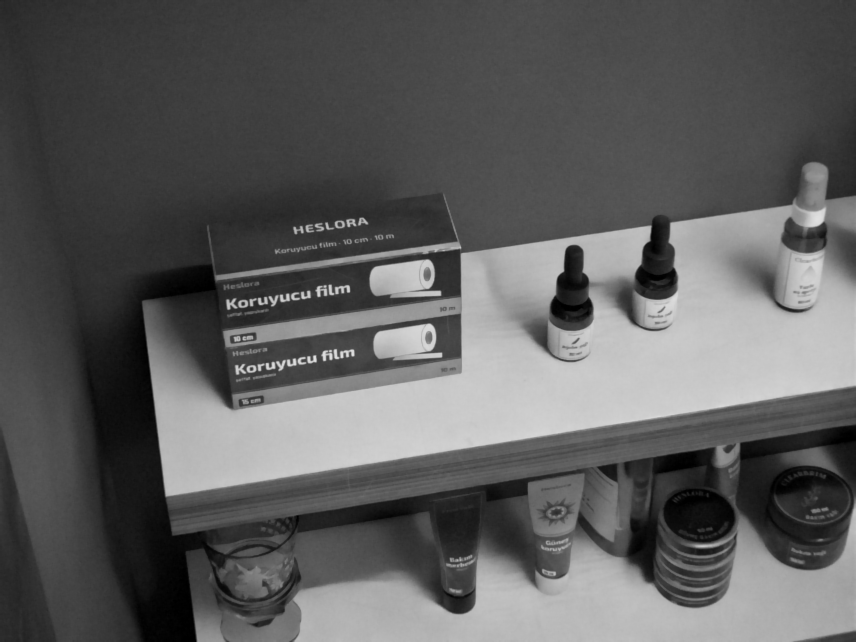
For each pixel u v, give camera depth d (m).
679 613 1.513
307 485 1.242
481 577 1.547
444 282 1.239
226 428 1.271
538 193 1.381
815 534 1.510
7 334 0.828
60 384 1.097
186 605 1.629
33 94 1.232
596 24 1.285
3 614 0.656
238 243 1.229
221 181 1.314
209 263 1.364
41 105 1.240
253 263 1.213
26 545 0.766
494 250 1.407
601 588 1.535
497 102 1.314
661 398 1.282
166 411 1.285
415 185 1.352
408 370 1.292
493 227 1.395
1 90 0.993
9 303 0.859
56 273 1.207
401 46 1.265
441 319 1.265
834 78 1.361
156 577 1.595
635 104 1.341
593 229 1.417
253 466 1.243
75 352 1.278
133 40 1.219
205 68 1.245
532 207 1.389
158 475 1.508
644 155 1.376
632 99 1.337
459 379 1.301
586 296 1.279
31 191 1.098
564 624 1.508
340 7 1.233
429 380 1.301
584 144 1.357
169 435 1.267
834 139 1.403
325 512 1.581
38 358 0.972
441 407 1.281
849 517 1.519
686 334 1.330
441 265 1.228
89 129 1.261
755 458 1.642
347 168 1.328
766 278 1.375
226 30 1.228
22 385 0.862
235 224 1.244
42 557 0.834
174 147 1.285
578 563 1.556
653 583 1.538
